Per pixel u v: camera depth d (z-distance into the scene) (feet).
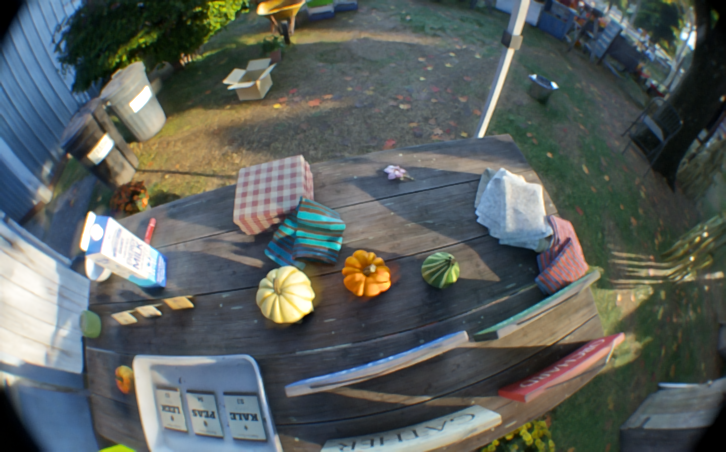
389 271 1.626
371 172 2.161
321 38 8.953
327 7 9.837
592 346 1.181
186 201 2.083
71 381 2.024
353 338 1.527
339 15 10.618
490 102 2.777
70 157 7.036
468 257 1.772
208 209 2.029
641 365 2.659
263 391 1.260
